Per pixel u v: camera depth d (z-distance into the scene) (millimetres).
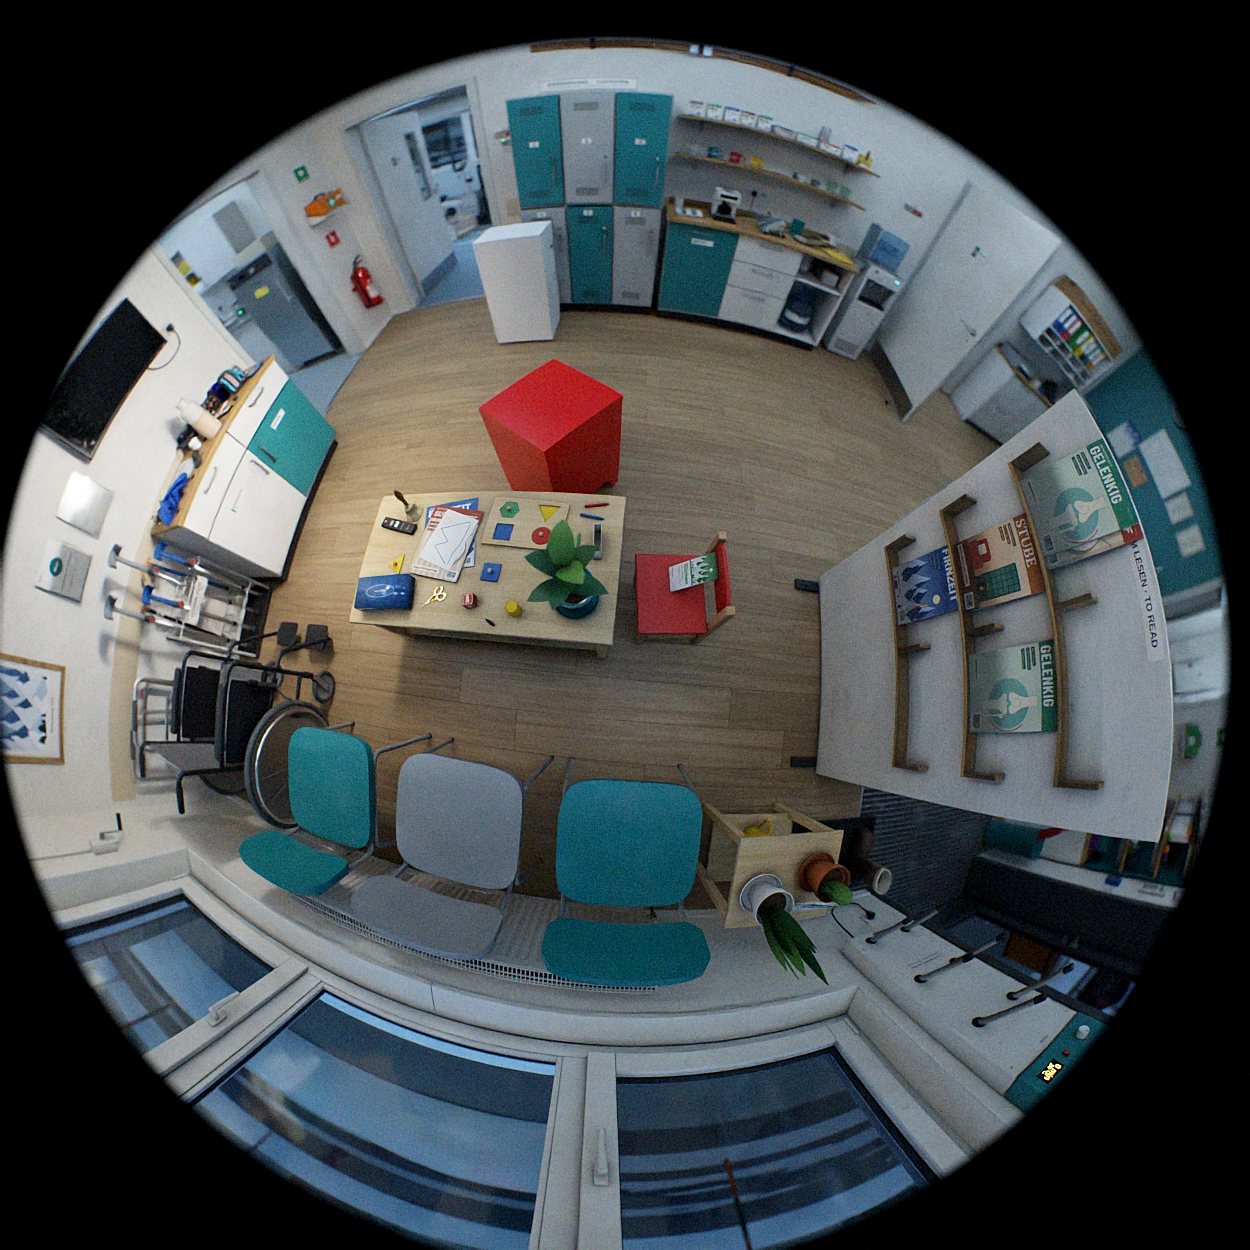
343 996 599
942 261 756
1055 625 384
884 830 1472
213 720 1026
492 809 1045
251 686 978
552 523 1181
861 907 1204
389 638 1588
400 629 1429
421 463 1745
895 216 674
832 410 1880
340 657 1568
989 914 1025
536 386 1150
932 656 862
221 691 805
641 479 1732
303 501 1572
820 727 1524
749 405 1846
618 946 799
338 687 1544
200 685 951
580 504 1205
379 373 1901
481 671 1572
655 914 1278
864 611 1256
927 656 886
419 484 1721
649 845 1038
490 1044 617
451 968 824
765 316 1754
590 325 1961
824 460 1796
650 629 1335
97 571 441
